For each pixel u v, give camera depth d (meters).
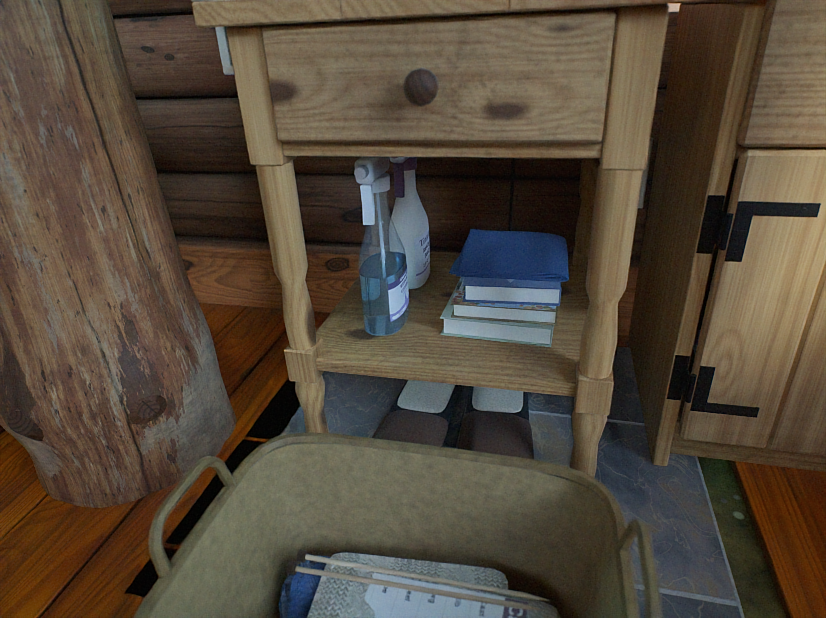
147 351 0.718
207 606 0.489
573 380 0.669
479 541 0.585
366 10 0.498
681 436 0.736
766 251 0.602
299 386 0.755
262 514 0.578
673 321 0.721
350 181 1.134
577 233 0.953
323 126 0.567
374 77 0.533
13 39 0.541
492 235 0.867
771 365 0.660
